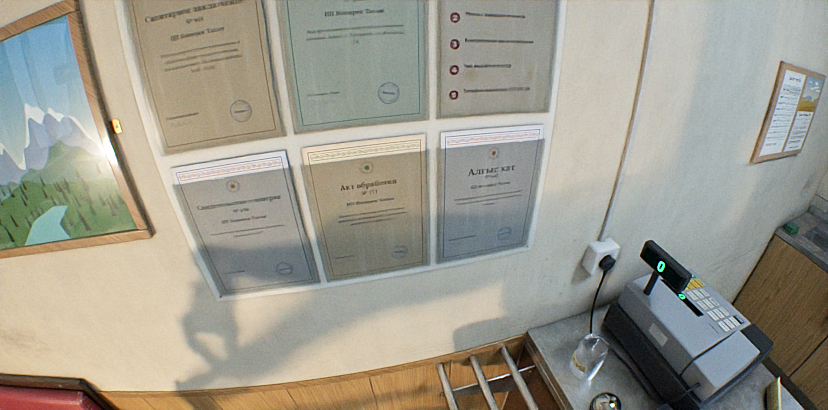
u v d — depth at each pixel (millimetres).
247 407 857
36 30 297
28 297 491
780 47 719
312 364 820
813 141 1087
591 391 780
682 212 937
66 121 381
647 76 632
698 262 1164
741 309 1600
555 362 873
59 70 341
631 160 753
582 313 1024
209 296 632
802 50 759
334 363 838
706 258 1175
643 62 619
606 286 1002
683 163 821
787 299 1290
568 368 852
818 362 1055
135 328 620
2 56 285
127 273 550
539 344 932
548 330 975
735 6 606
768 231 1339
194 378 749
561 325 989
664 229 948
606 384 792
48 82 341
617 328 912
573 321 999
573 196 755
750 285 1542
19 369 571
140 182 479
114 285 553
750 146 899
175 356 693
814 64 818
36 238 441
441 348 918
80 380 637
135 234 506
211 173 504
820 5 682
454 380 1028
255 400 846
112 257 524
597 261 840
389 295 757
